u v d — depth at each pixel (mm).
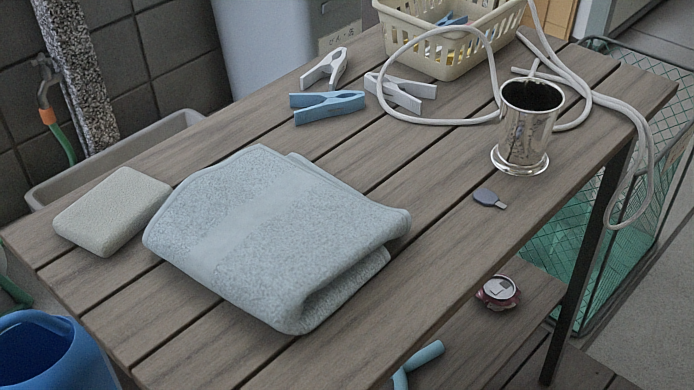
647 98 870
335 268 601
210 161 789
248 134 827
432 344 1066
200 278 624
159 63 1850
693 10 2531
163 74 1884
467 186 748
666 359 1388
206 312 629
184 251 632
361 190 746
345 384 564
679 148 1252
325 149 802
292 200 673
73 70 1555
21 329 1264
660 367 1374
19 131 1632
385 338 598
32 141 1670
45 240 697
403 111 858
